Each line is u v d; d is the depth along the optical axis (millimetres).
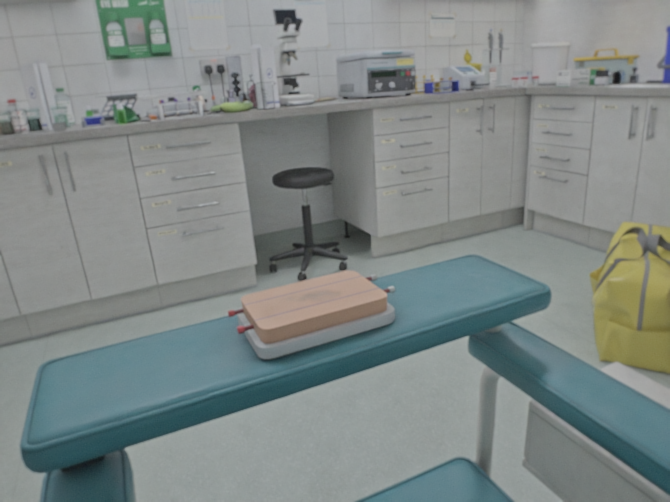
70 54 2364
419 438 1419
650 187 2305
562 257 2668
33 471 364
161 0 2460
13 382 1838
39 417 390
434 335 494
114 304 2293
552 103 2733
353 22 2932
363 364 465
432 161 2752
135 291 2318
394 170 2662
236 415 1577
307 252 2690
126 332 2179
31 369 1922
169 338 498
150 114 2316
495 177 2986
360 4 2918
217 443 1456
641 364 1629
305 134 3013
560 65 2945
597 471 534
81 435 369
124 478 429
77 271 2119
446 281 585
